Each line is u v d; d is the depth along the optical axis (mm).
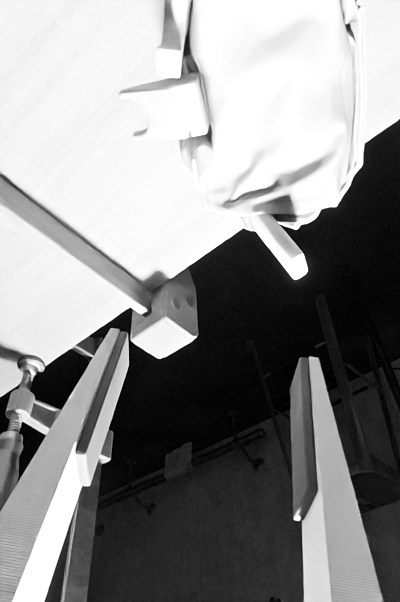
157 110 279
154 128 289
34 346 598
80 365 2302
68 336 587
